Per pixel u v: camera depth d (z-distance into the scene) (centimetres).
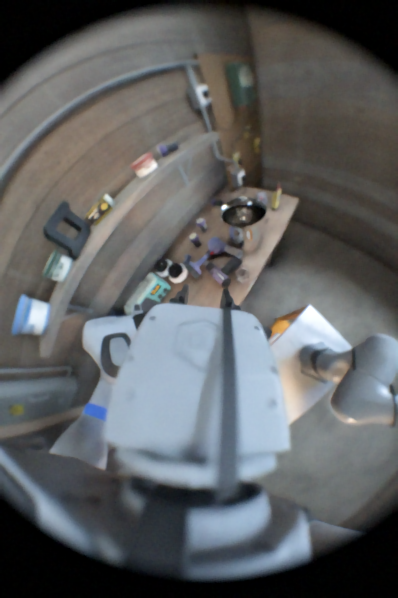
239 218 58.9
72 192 28.8
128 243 59.9
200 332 8.2
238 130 60.0
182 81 22.3
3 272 19.0
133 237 60.3
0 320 20.4
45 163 16.7
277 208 66.0
